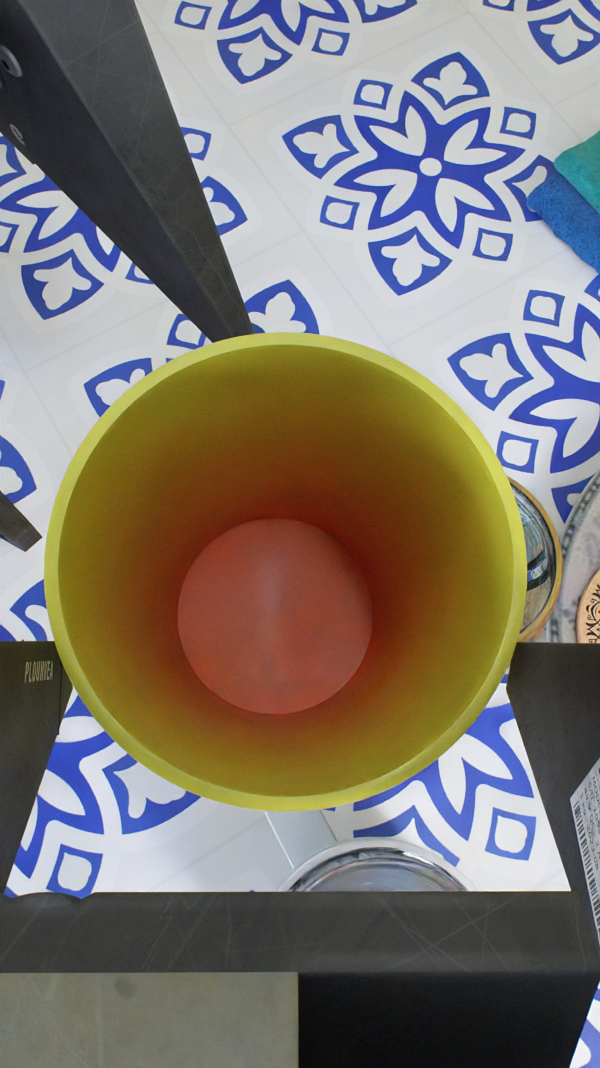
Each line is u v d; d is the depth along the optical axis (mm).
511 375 555
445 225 592
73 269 580
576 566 480
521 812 470
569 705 118
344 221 593
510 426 544
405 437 168
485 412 547
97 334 564
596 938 107
